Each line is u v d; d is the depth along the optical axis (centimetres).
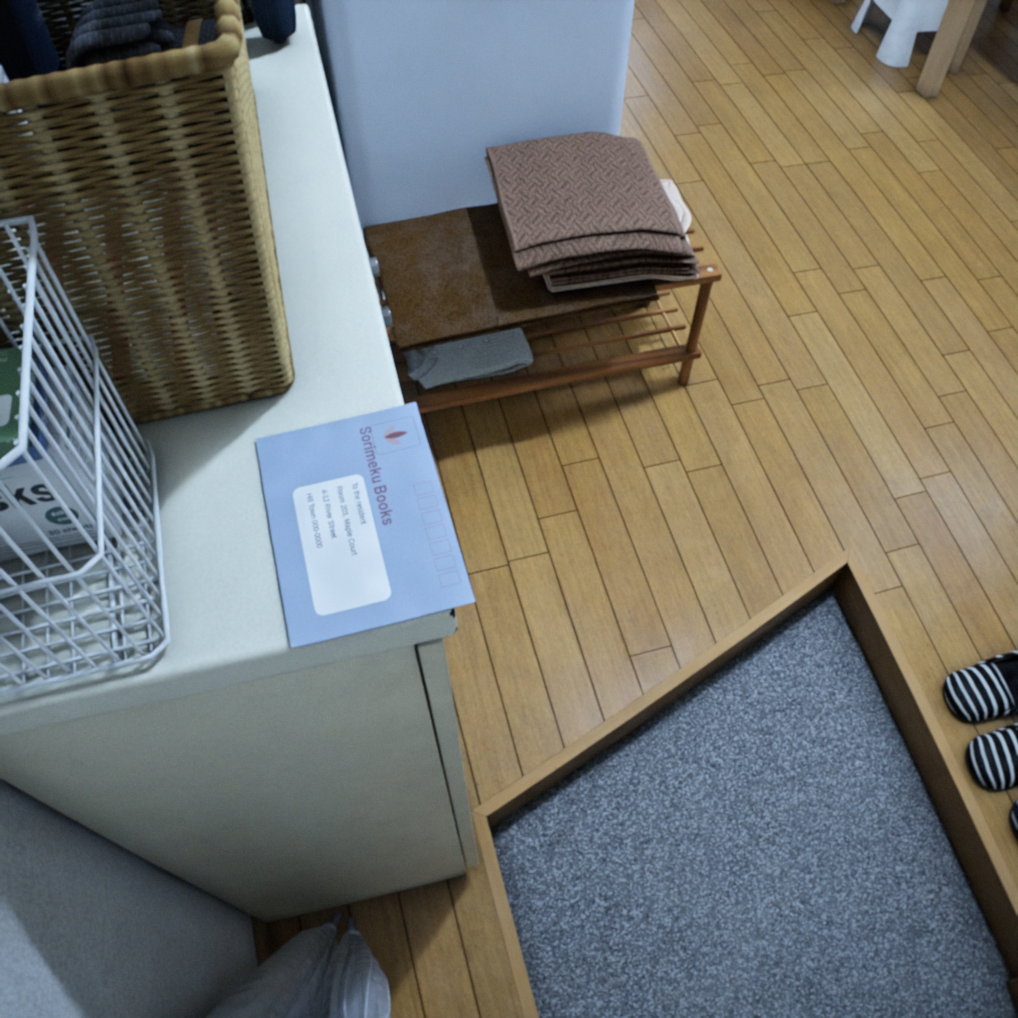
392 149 156.0
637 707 144.7
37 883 61.1
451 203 169.7
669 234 145.2
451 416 177.3
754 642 161.2
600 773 148.0
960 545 162.5
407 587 54.4
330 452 59.9
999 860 130.4
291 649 52.4
